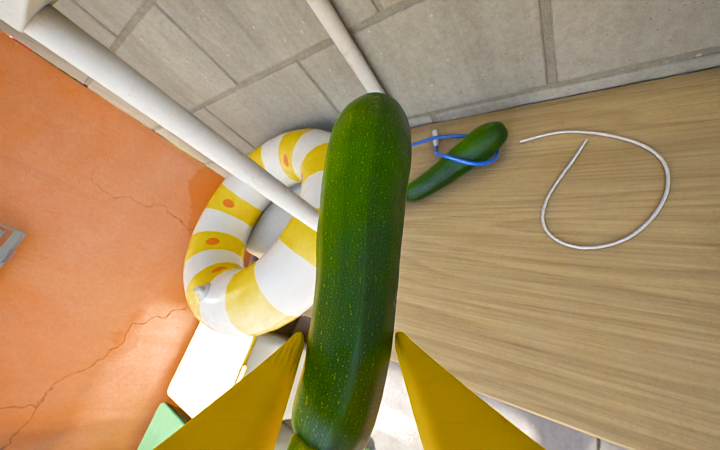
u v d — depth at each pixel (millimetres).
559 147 418
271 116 742
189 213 1147
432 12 404
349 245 128
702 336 262
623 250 322
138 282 1022
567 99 447
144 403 1046
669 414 251
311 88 609
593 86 428
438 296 411
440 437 69
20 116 800
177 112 269
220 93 722
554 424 849
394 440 1056
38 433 843
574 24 366
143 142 1023
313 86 602
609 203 350
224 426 70
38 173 829
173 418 978
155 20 573
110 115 950
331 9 423
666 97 371
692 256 290
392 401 1122
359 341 110
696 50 352
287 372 98
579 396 286
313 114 683
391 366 1188
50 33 206
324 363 108
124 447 1003
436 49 450
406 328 415
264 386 87
